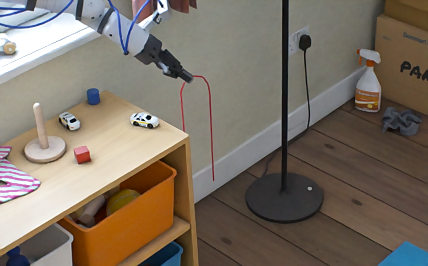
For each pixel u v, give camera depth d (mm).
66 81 2460
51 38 2391
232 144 3168
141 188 2557
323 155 3326
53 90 2437
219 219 3037
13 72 2265
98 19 2219
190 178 2421
